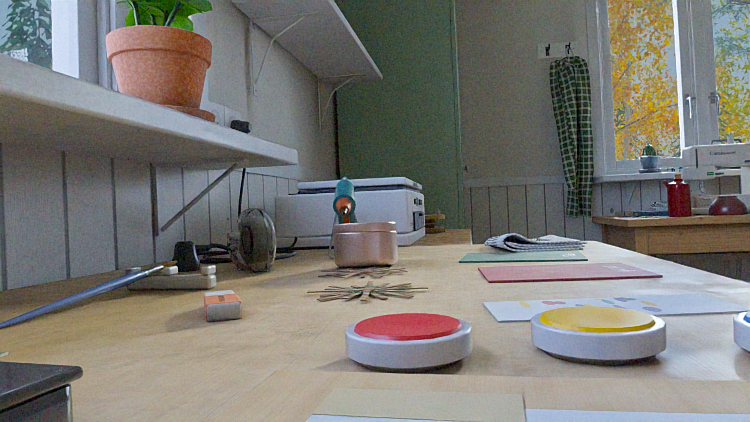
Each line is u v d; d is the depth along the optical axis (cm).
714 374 19.4
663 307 31.5
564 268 51.4
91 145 61.7
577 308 25.6
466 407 15.0
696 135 269.6
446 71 195.4
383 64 199.5
